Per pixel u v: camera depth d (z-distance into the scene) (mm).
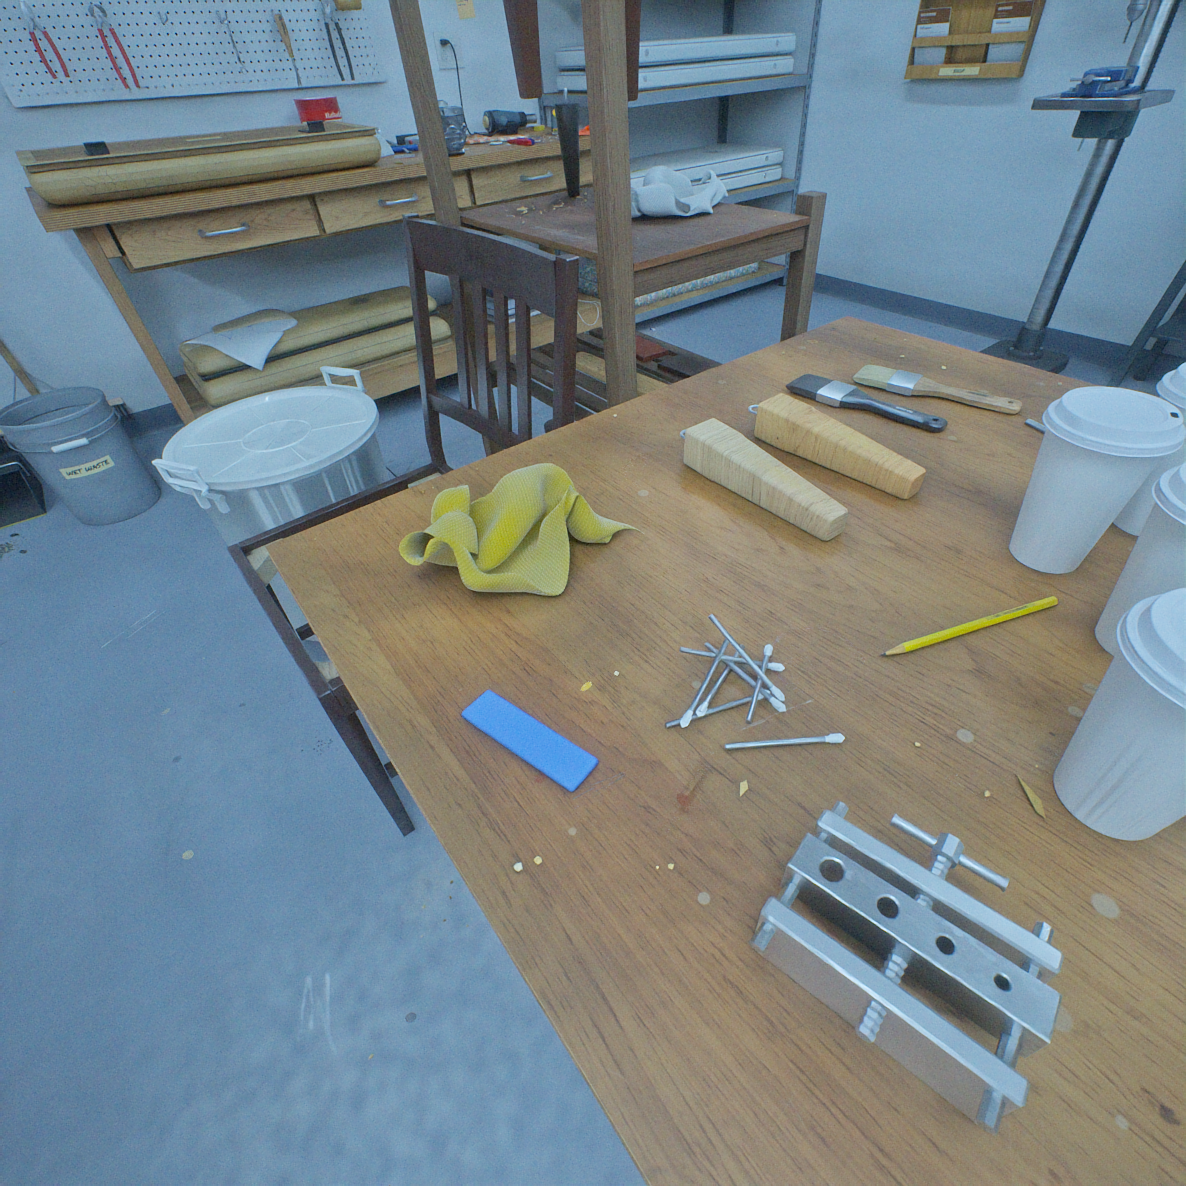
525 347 995
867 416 790
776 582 561
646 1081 296
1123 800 348
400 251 2834
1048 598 518
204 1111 902
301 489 1323
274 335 2240
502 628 534
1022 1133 277
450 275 1094
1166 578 418
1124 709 324
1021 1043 265
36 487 2222
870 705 455
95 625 1708
